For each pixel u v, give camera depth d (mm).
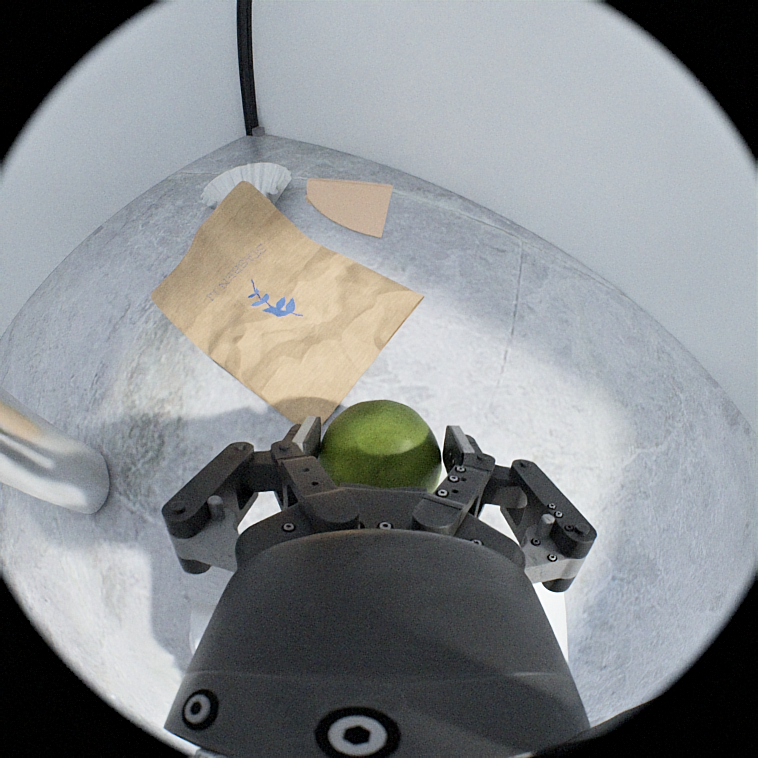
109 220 356
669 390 275
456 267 325
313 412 236
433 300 299
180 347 256
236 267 288
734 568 151
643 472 227
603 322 311
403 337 276
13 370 218
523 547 87
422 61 265
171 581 164
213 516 89
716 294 232
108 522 174
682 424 254
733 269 192
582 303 321
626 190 249
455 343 278
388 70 296
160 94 282
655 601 161
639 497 215
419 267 320
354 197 375
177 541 77
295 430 163
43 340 244
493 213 388
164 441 215
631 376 279
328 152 446
